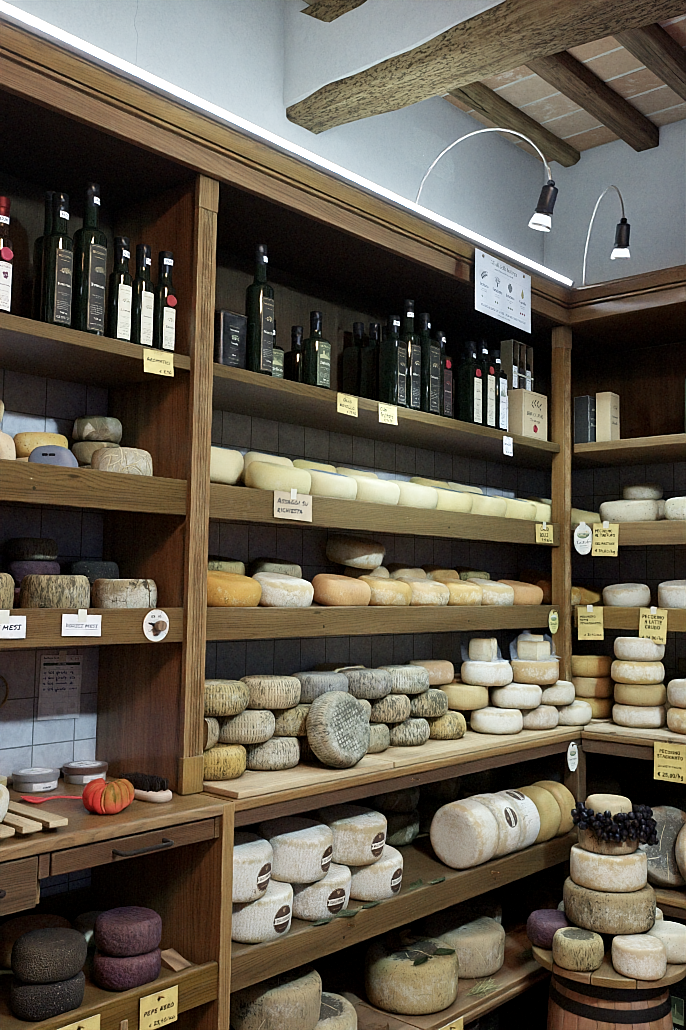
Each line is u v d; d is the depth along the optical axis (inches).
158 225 86.72
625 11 88.59
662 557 135.36
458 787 114.71
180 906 78.43
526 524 120.38
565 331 128.19
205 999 74.01
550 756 144.80
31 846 63.65
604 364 143.29
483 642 113.75
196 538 80.71
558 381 128.03
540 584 131.77
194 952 76.93
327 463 112.21
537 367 148.10
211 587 85.61
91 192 77.69
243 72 105.55
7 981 72.75
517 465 140.97
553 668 115.08
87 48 71.93
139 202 88.91
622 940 98.50
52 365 80.75
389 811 108.21
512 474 141.63
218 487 83.48
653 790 133.94
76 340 73.59
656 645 117.53
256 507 86.69
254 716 84.53
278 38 109.80
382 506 99.77
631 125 134.77
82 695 86.99
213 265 83.29
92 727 87.62
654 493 131.01
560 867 135.24
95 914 81.87
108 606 77.81
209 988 74.34
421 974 96.77
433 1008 96.88
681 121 138.46
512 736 109.15
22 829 64.09
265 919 80.53
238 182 84.39
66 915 84.22
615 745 115.26
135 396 87.28
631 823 102.31
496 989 103.18
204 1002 73.93
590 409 127.21
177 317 83.97
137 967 71.28
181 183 84.89
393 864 92.47
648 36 113.05
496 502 117.03
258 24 107.53
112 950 71.21
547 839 112.11
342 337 115.04
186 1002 72.67
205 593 81.18
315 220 92.56
